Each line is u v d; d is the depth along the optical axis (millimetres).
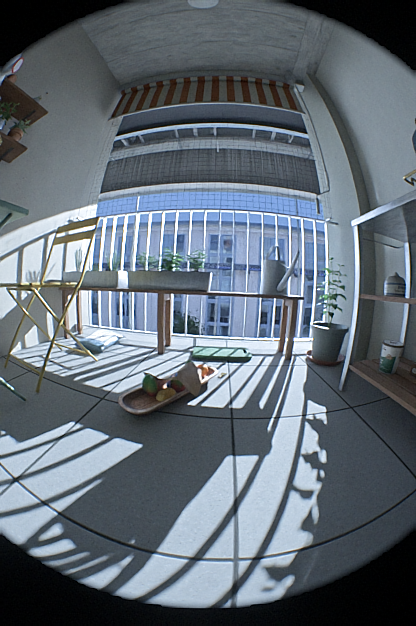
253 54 712
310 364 1050
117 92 1176
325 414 546
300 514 180
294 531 137
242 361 1141
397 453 225
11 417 327
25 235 859
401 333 697
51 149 814
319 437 432
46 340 1130
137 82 1108
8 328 771
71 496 180
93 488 230
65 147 945
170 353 1235
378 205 831
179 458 392
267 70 935
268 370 1000
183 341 1532
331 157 1115
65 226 918
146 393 643
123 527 149
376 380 490
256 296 1127
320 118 1035
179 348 1350
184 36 474
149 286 1199
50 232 1098
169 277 1179
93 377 779
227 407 657
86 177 1352
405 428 304
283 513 196
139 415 551
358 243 640
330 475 270
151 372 927
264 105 1119
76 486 216
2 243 676
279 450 411
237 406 663
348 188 1009
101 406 574
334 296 1008
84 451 340
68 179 1132
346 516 123
